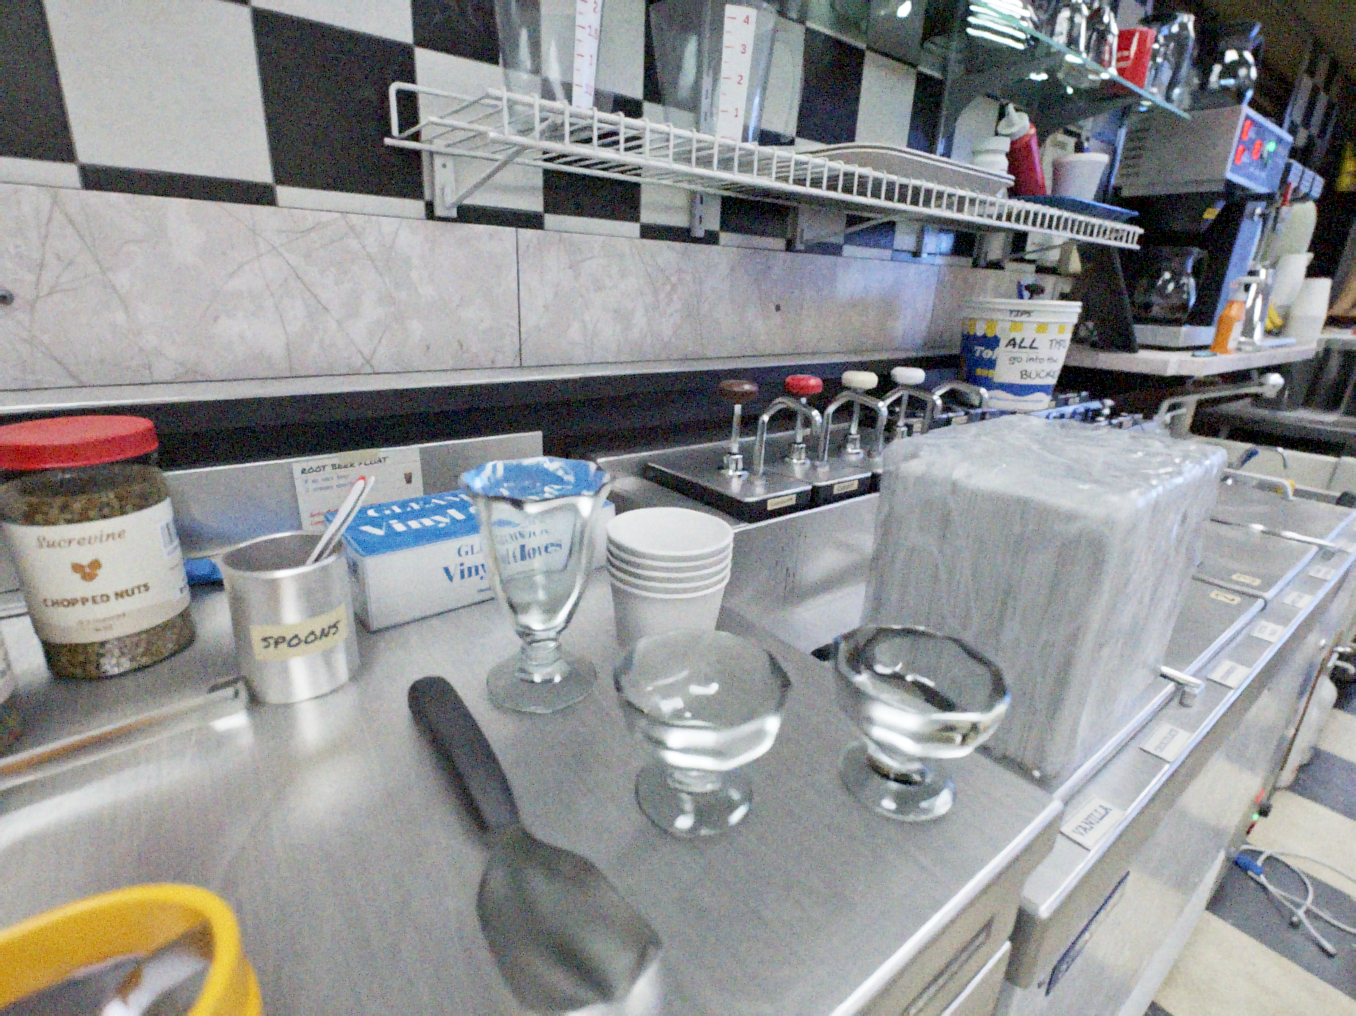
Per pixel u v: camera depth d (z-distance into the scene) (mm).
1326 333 2562
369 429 712
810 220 1058
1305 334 1959
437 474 761
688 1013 258
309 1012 253
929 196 906
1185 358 1370
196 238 595
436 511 604
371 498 722
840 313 1155
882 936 292
